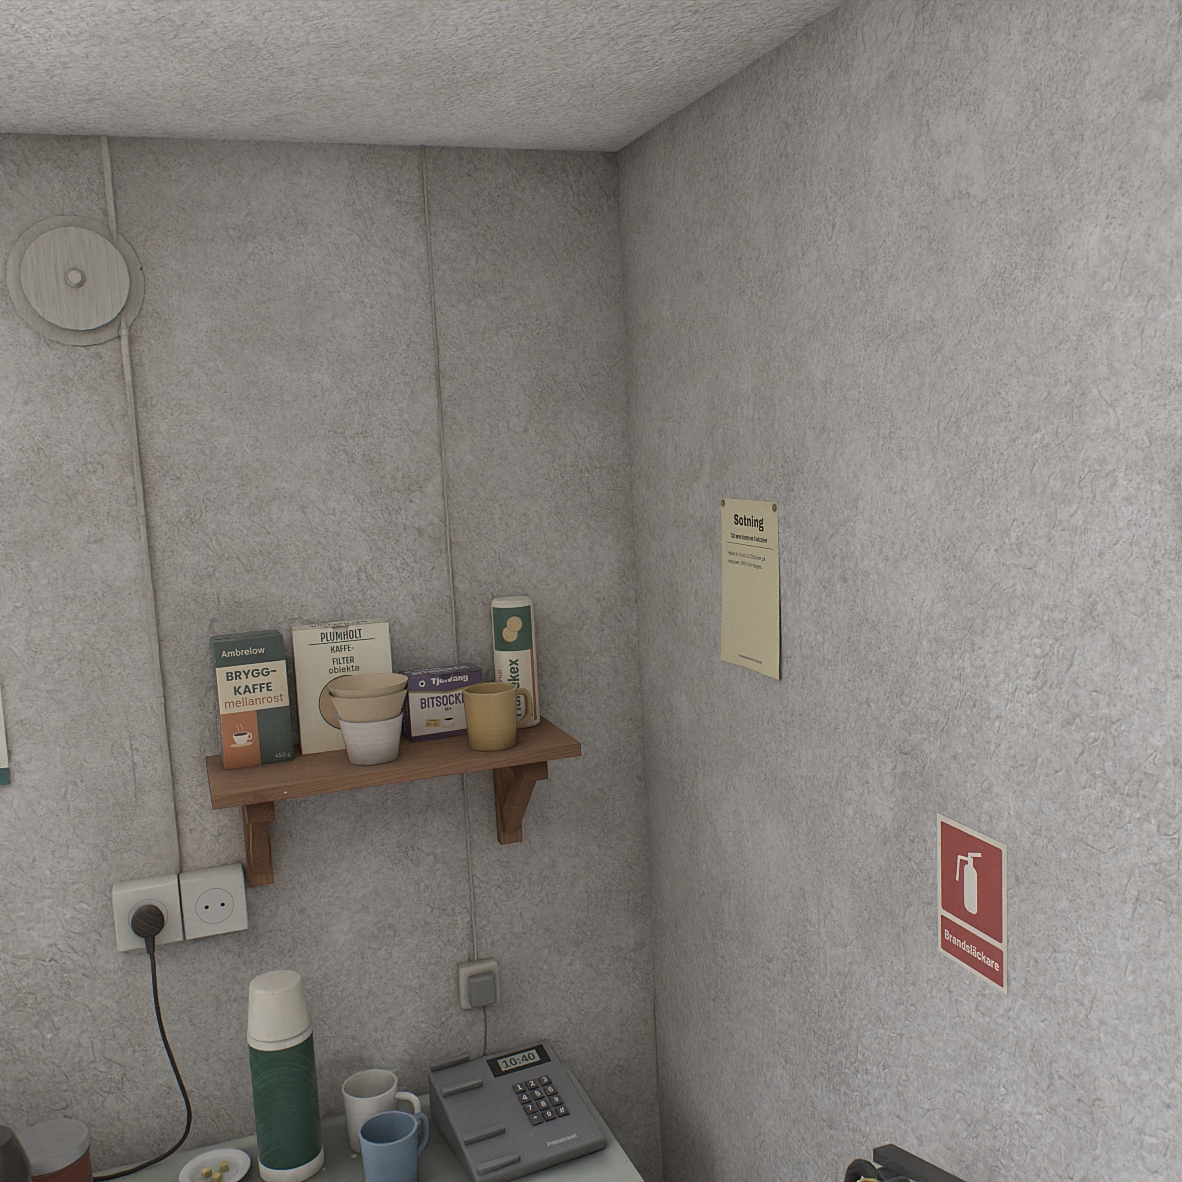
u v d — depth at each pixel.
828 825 1.326
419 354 1.662
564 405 1.742
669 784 1.760
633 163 1.672
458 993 1.789
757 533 1.420
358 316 1.628
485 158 1.663
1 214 1.469
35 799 1.558
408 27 1.158
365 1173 1.535
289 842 1.677
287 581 1.636
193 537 1.588
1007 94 0.949
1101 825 0.925
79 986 1.603
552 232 1.707
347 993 1.730
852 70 1.148
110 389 1.533
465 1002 1.771
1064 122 0.894
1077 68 0.876
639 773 1.850
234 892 1.619
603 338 1.750
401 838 1.732
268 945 1.683
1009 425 0.983
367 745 1.526
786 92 1.266
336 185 1.599
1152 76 0.813
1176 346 0.815
